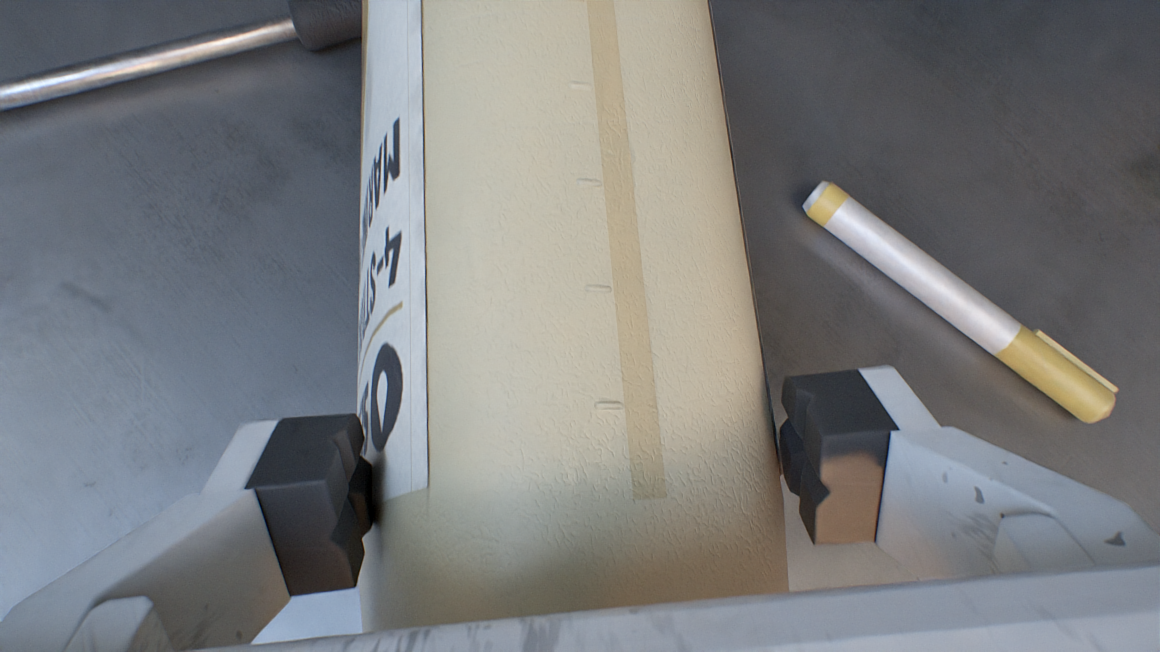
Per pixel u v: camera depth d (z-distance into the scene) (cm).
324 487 9.4
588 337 10.0
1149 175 35.1
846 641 5.9
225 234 30.1
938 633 5.9
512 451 9.4
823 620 6.1
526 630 6.2
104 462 27.2
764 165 33.4
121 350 28.4
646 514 9.5
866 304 31.9
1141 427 31.4
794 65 35.1
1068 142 35.2
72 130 30.8
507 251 10.2
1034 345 30.3
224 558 9.1
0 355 28.0
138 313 28.9
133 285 29.2
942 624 6.0
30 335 28.3
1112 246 33.8
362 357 13.7
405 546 10.0
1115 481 30.6
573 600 9.0
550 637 6.1
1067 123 35.5
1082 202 34.3
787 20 35.8
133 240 29.7
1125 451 31.0
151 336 28.7
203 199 30.5
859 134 34.3
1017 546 7.6
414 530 9.9
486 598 9.1
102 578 8.0
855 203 31.6
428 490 9.8
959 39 36.4
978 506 8.8
